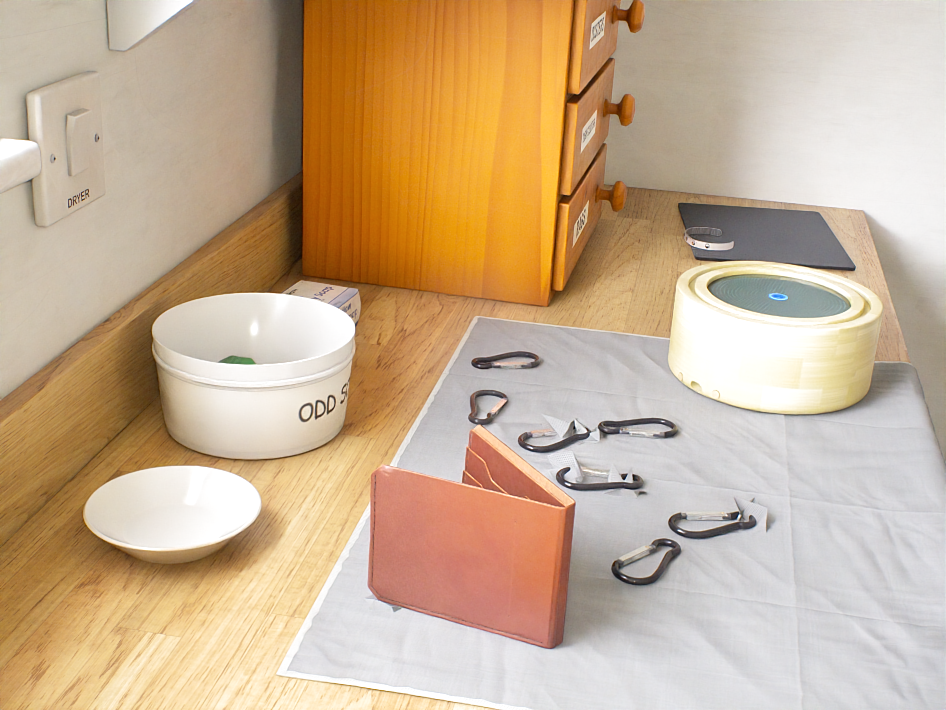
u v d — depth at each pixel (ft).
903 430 3.424
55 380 2.831
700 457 3.232
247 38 3.913
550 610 2.413
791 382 3.426
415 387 3.541
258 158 4.138
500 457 2.563
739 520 2.922
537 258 4.127
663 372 3.723
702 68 5.403
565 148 4.026
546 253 4.115
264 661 2.374
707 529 2.898
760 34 5.312
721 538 2.865
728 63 5.377
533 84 3.934
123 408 3.194
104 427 3.100
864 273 4.678
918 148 5.355
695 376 3.554
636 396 3.556
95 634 2.423
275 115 4.250
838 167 5.443
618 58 5.453
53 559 2.652
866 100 5.326
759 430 3.396
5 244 2.683
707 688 2.364
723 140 5.493
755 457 3.248
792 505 3.024
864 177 5.438
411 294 4.223
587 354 3.819
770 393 3.444
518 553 2.399
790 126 5.420
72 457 2.953
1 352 2.719
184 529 2.737
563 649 2.451
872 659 2.475
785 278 3.788
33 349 2.852
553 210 4.060
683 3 5.325
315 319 3.404
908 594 2.695
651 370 3.732
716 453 3.258
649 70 5.447
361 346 3.792
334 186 4.194
